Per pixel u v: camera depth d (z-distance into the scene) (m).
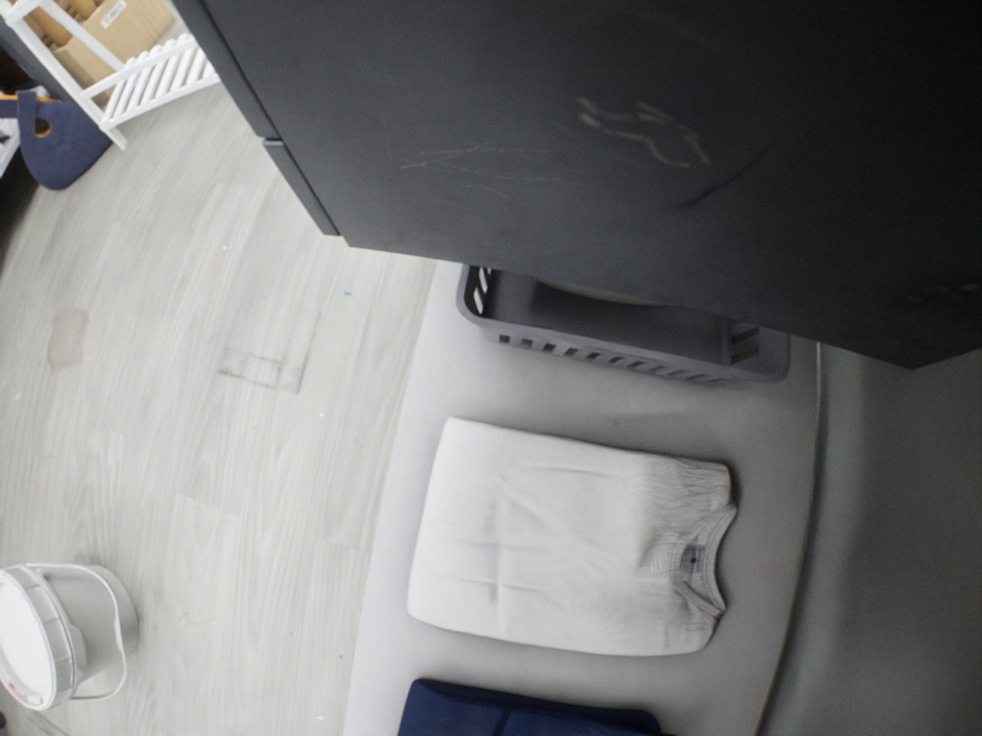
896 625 0.331
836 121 0.117
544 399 0.503
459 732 0.373
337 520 0.660
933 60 0.073
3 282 0.771
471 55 0.136
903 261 0.175
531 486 0.439
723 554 0.461
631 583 0.407
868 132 0.114
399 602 0.451
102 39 0.758
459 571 0.421
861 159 0.128
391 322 0.734
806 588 0.522
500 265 0.311
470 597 0.410
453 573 0.420
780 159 0.147
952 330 0.216
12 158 0.888
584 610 0.400
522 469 0.441
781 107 0.122
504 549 0.432
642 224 0.223
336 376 0.713
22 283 0.767
